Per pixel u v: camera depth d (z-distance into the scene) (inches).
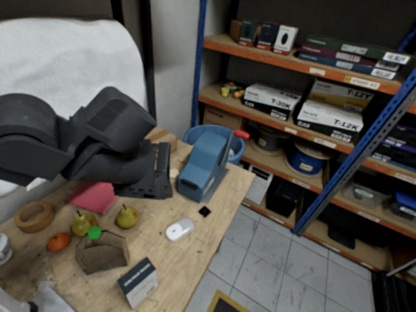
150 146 12.96
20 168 7.14
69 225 28.22
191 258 26.60
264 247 64.47
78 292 22.42
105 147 9.01
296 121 50.19
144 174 12.60
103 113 8.30
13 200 28.09
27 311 15.77
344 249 62.83
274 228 70.26
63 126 9.28
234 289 54.33
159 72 43.83
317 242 67.93
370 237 60.82
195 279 24.73
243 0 57.74
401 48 46.62
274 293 54.65
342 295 56.14
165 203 32.85
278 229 70.13
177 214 31.51
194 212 32.14
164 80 46.39
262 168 61.57
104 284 23.28
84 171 8.91
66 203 30.84
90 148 8.86
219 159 33.86
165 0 37.39
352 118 46.20
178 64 48.60
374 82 37.85
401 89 36.40
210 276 56.15
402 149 42.35
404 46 46.22
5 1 19.99
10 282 22.44
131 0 31.54
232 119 60.05
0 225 27.16
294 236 68.72
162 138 40.79
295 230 68.18
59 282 22.94
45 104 8.49
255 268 59.16
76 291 22.47
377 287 58.57
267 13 56.50
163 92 47.85
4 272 23.10
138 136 9.38
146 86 42.05
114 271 24.42
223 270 57.74
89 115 8.41
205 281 55.04
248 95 54.48
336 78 40.48
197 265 26.01
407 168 43.69
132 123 8.85
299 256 63.46
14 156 6.81
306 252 64.75
